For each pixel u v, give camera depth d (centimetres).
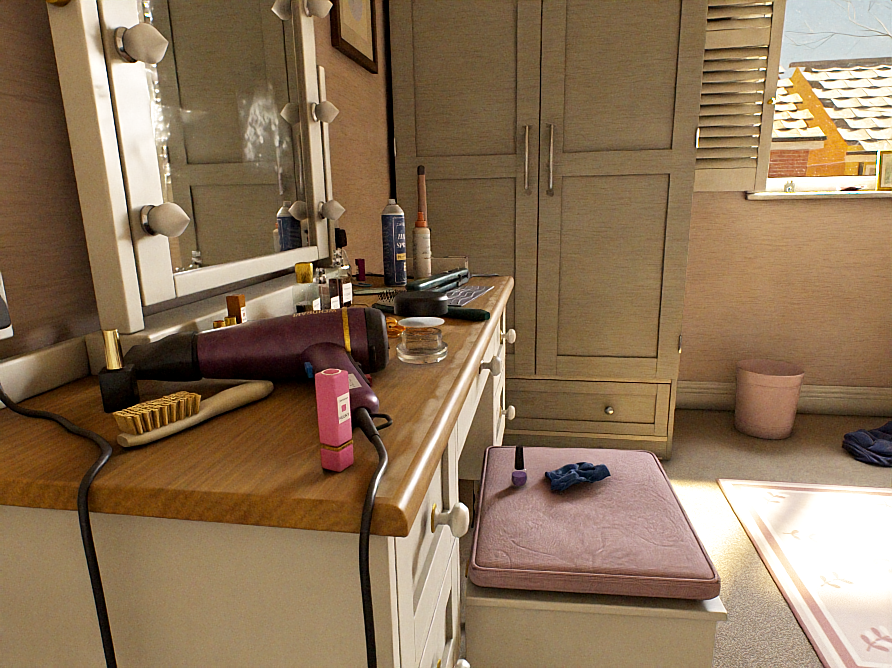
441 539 62.8
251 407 56.7
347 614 43.1
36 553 46.8
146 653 47.5
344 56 159.3
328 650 44.3
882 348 248.1
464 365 69.7
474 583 81.3
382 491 39.9
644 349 205.6
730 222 246.1
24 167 63.4
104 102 61.3
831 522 171.9
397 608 44.8
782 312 251.3
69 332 69.9
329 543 41.9
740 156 223.6
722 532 168.8
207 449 47.3
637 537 86.4
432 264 150.6
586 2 182.5
